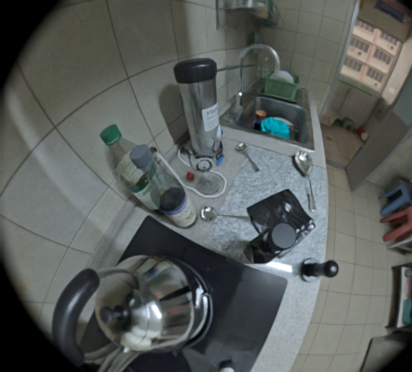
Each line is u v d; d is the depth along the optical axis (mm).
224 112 705
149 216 353
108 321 69
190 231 340
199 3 262
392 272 693
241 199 395
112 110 230
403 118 607
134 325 85
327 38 661
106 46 143
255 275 267
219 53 520
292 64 987
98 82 170
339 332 515
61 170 153
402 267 588
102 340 115
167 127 432
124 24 143
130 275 136
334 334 517
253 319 204
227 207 380
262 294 239
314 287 240
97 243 259
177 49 314
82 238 213
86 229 225
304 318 196
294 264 280
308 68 949
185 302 151
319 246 300
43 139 105
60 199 156
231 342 171
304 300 224
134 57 215
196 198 400
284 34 797
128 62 209
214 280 261
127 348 68
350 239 1032
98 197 254
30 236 83
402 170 1021
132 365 95
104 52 147
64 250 160
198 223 354
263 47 456
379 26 679
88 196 225
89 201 230
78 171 192
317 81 1000
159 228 333
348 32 524
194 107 321
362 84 1637
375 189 1373
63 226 163
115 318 83
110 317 74
